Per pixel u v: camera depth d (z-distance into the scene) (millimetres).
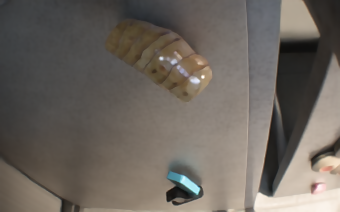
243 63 203
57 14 171
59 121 295
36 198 629
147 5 166
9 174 536
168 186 446
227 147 317
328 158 401
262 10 164
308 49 756
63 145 348
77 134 317
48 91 248
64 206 754
